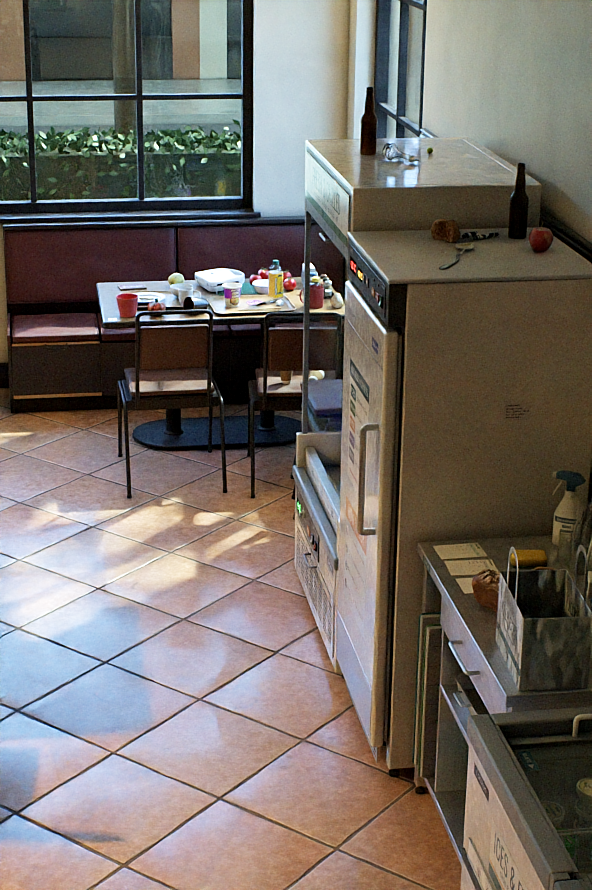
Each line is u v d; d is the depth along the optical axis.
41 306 8.761
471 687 4.734
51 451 7.973
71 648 6.021
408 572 4.931
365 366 4.952
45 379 8.430
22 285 8.640
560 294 4.698
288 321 7.692
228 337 8.536
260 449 8.038
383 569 4.916
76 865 4.736
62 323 8.532
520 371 4.761
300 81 8.596
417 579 4.945
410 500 4.848
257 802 5.064
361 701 5.245
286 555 6.837
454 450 4.815
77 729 5.468
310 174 5.907
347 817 4.991
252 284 8.165
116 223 8.616
